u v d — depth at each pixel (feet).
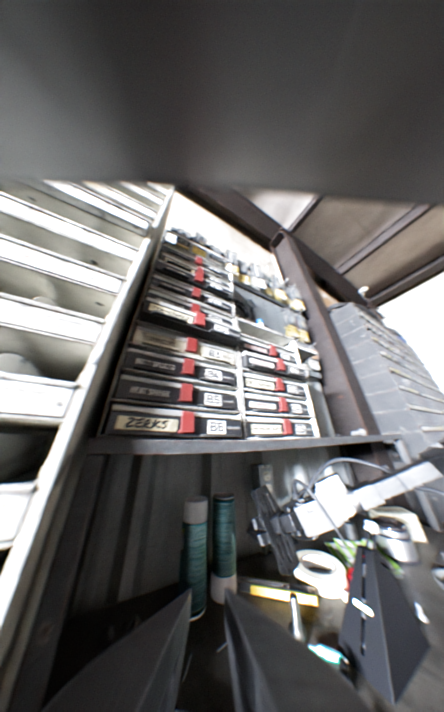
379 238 7.342
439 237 7.078
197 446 0.899
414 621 0.792
